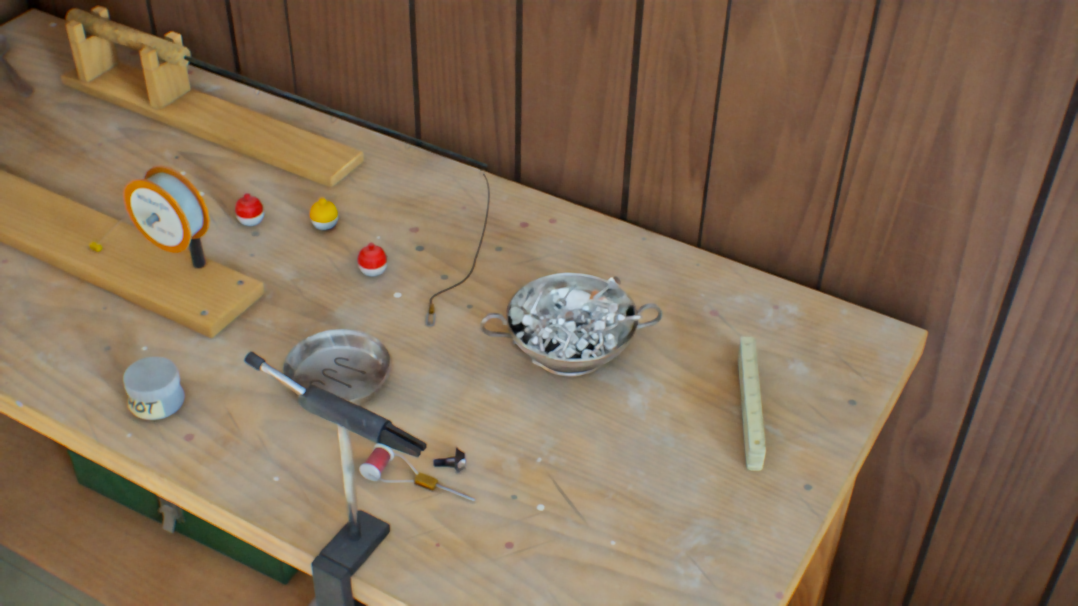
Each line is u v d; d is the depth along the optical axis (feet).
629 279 4.891
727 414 4.363
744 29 4.467
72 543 6.366
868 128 4.437
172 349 4.553
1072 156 4.115
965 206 4.415
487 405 4.374
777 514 4.038
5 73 5.921
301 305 4.743
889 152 4.448
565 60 4.947
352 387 4.371
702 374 4.508
